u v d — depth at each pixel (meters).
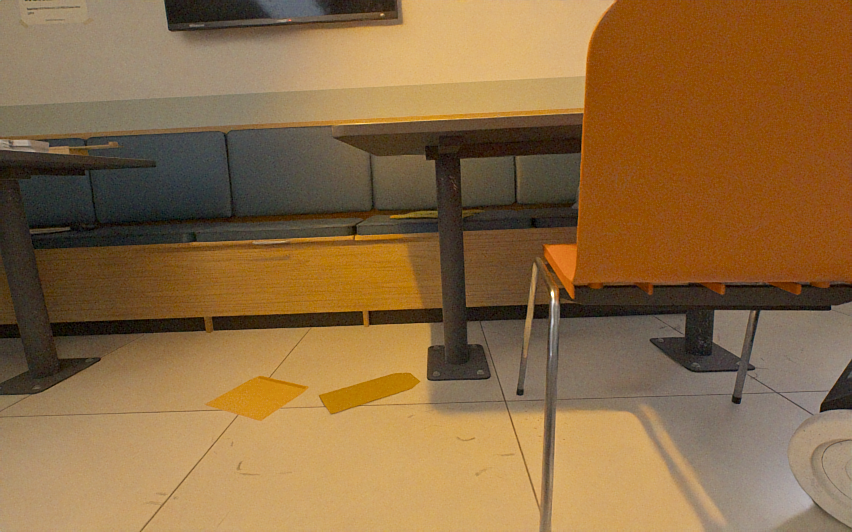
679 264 0.519
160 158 1.879
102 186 1.896
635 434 0.884
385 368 1.251
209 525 0.695
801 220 0.475
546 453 0.577
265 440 0.922
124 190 1.895
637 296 0.626
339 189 1.873
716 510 0.678
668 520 0.663
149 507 0.741
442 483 0.767
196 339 1.568
